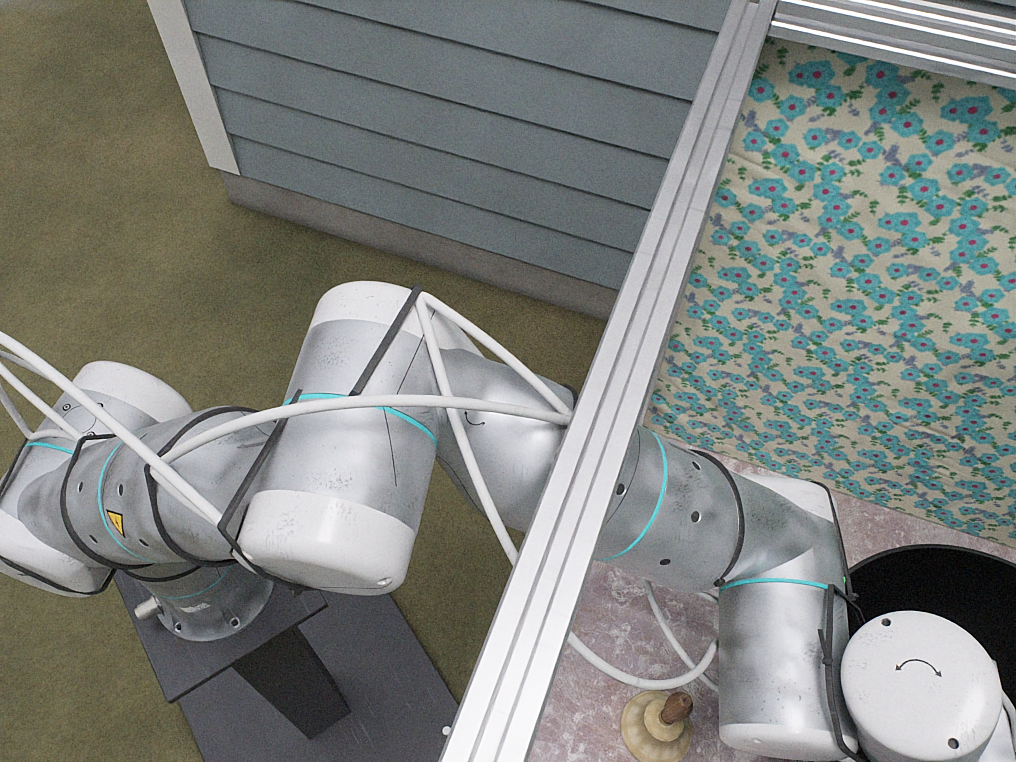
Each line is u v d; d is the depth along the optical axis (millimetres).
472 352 527
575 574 321
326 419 445
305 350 484
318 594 1056
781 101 651
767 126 673
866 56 568
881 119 633
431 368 481
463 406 436
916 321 785
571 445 354
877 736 525
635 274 411
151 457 440
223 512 474
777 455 1050
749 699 581
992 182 642
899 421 911
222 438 503
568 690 920
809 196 714
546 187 2014
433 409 481
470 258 2347
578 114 1793
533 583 318
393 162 2144
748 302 846
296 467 434
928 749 508
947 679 521
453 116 1942
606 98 1738
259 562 444
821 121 652
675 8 1514
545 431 493
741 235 777
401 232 2372
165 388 753
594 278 2202
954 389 840
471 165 2051
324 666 1656
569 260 2187
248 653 1014
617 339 387
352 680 1748
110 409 718
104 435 632
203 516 444
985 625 841
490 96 1844
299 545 415
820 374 895
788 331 859
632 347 393
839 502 1061
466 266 2384
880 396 889
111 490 539
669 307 399
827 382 902
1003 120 599
